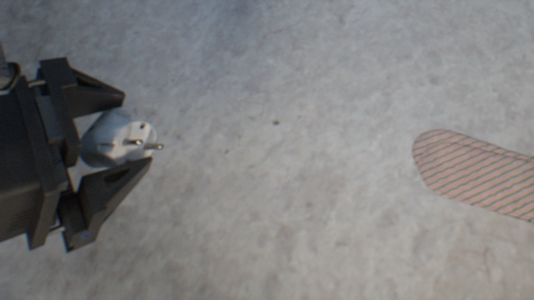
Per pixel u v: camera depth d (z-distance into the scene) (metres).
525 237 0.541
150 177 0.618
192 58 0.705
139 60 0.712
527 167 0.576
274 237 0.566
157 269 0.561
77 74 0.376
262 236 0.568
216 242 0.569
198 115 0.656
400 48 0.682
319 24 0.716
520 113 0.616
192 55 0.708
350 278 0.536
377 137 0.616
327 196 0.584
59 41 0.743
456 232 0.550
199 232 0.577
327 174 0.598
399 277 0.532
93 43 0.735
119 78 0.699
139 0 0.771
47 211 0.307
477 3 0.710
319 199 0.583
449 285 0.524
